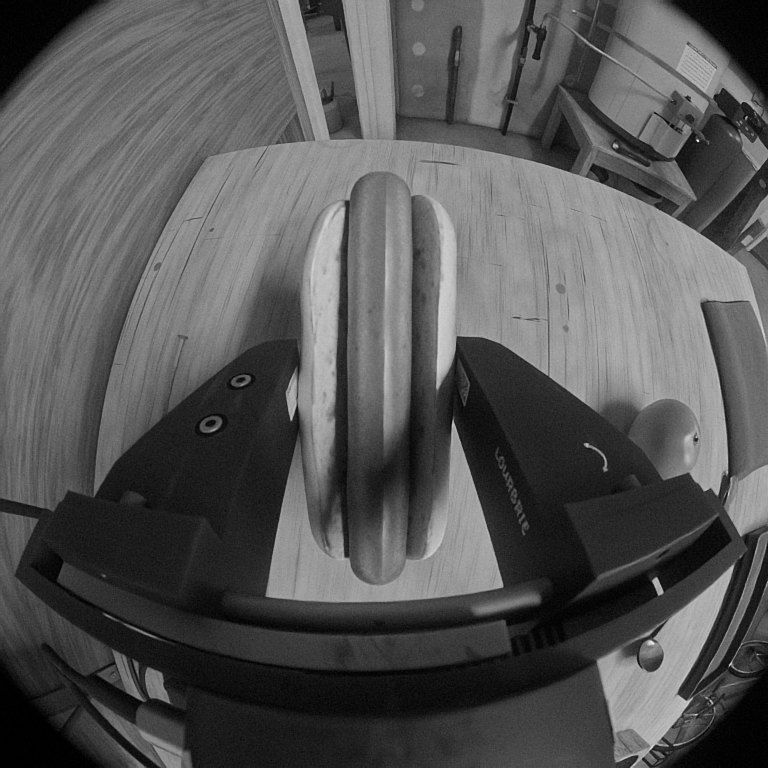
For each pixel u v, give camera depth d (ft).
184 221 0.696
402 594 0.480
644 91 1.585
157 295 0.645
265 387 0.251
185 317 0.623
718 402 0.503
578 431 0.204
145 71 0.338
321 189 0.678
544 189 0.653
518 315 0.579
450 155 0.689
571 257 0.604
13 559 0.225
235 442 0.195
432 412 0.298
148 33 0.231
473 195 0.651
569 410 0.225
